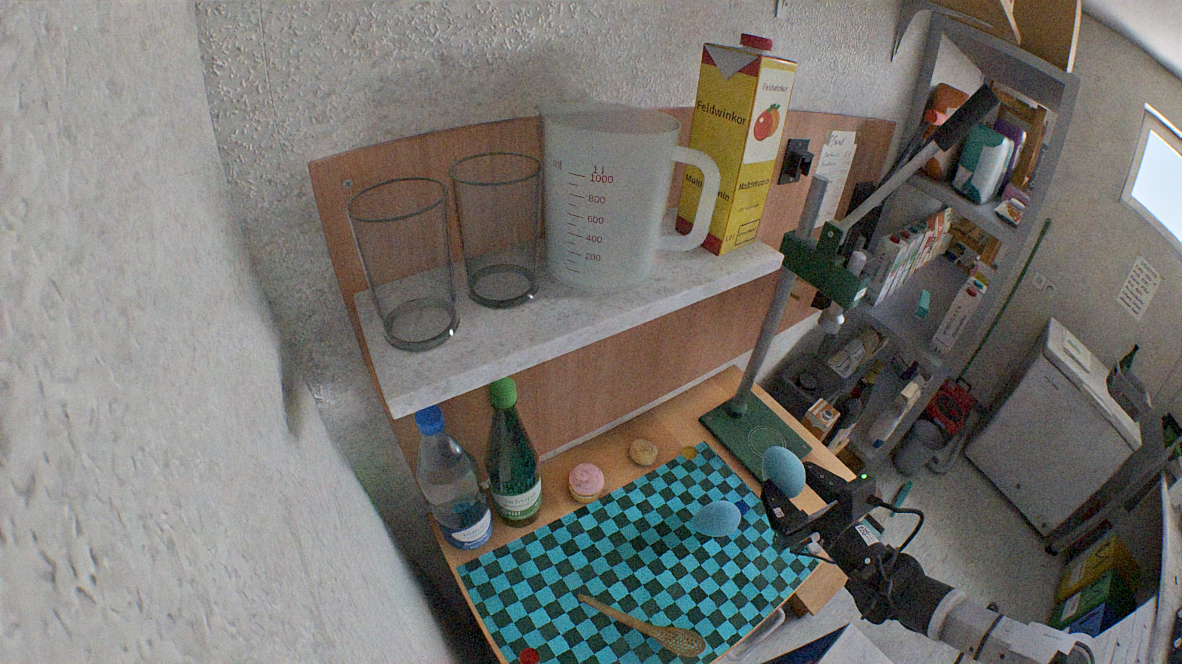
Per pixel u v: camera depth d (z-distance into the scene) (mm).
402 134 332
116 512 61
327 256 356
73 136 59
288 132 273
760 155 397
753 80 335
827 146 667
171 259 142
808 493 723
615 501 709
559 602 573
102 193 81
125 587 52
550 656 509
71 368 58
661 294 400
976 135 715
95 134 73
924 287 1278
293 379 358
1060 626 865
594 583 599
